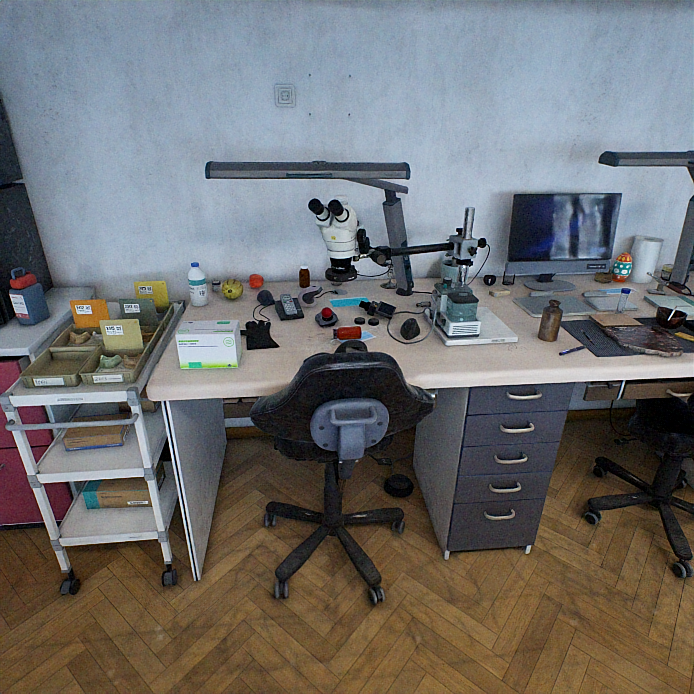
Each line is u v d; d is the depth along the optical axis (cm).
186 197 222.4
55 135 206.3
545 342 184.0
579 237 227.9
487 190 234.8
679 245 227.8
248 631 179.9
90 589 195.0
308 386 127.4
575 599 193.1
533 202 220.7
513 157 229.2
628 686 165.1
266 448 274.3
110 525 189.6
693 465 248.6
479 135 223.3
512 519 198.4
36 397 155.6
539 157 230.4
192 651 173.4
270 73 204.0
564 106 221.5
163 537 187.0
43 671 167.5
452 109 217.2
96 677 165.7
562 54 212.1
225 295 218.7
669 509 219.5
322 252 240.1
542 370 165.1
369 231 237.8
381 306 205.2
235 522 225.9
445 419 198.5
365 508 234.4
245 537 218.2
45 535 218.9
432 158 225.6
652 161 172.5
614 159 172.8
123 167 214.3
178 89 203.3
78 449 181.7
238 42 198.1
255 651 173.4
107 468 173.1
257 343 178.2
